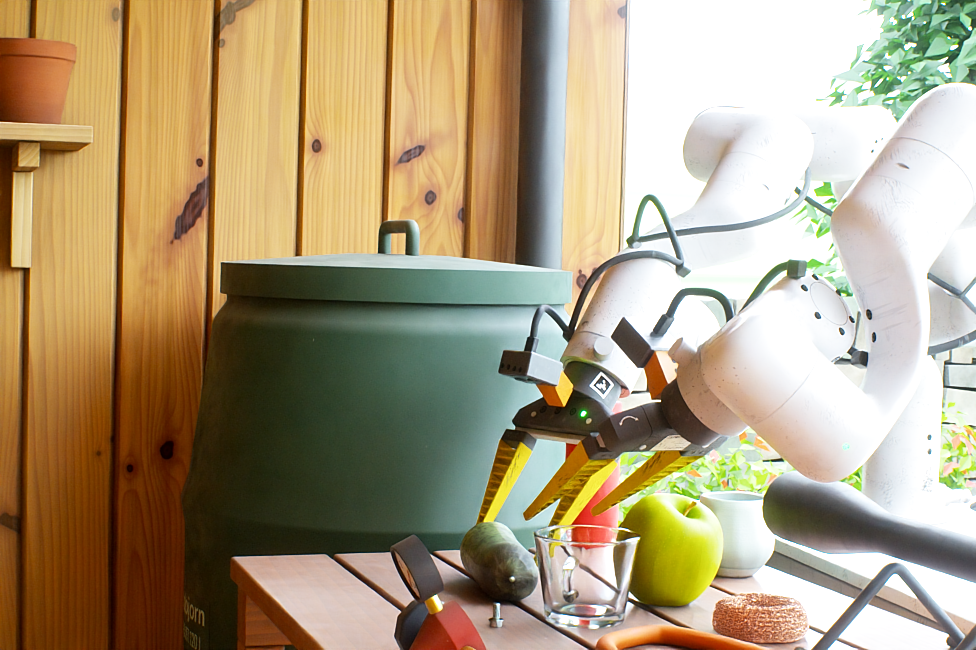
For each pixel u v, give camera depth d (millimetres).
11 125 1885
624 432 1291
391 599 1437
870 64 17311
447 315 1758
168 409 2132
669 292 1591
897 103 17379
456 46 2241
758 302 1217
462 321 1760
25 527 2078
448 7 2234
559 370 1527
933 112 1247
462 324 1758
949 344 1280
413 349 1736
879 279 1223
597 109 2315
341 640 1268
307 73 2173
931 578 1657
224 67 2135
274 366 1765
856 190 1232
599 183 2322
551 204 2216
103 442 2105
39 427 2077
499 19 2260
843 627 1233
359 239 2208
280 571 1536
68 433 2089
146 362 2119
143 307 2115
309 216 2183
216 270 2144
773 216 1679
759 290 1299
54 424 2083
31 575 2082
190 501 1846
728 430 1284
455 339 1749
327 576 1520
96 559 2109
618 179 2331
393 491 1720
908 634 1339
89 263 2088
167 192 2118
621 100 2327
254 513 1751
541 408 1585
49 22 2056
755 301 1237
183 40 2115
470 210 2260
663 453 1398
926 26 17284
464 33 2244
